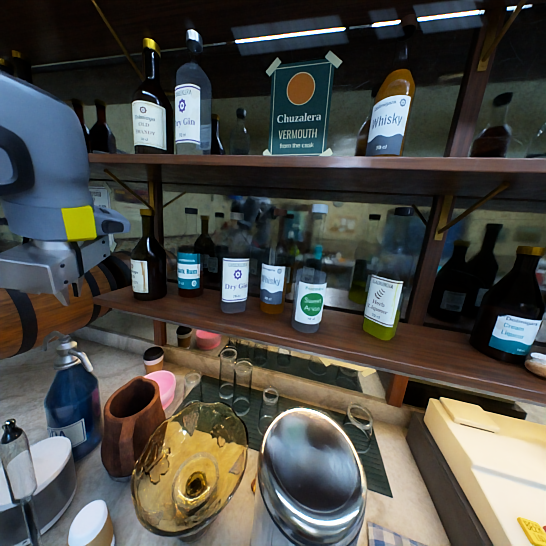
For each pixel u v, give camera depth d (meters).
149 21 0.488
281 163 0.360
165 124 0.459
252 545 0.317
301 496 0.250
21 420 0.534
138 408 0.508
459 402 0.483
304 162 0.351
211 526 0.379
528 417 0.532
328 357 0.414
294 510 0.239
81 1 0.454
